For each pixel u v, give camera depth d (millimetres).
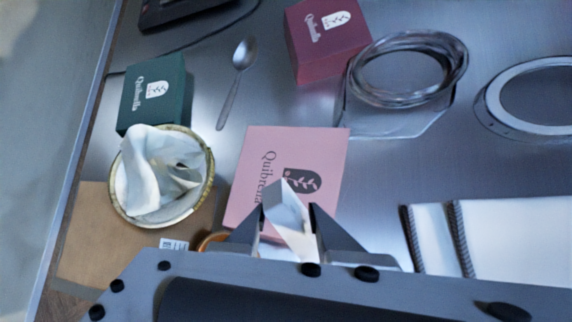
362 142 338
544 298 61
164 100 450
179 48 531
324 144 314
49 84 1585
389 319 52
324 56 347
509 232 248
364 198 318
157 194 387
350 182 330
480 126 291
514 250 245
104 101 592
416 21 353
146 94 474
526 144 270
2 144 1337
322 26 361
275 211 150
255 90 429
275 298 64
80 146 1873
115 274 438
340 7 358
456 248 266
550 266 232
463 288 69
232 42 480
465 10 331
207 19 526
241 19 487
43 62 1532
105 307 92
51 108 1614
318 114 373
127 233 452
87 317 89
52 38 1579
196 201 350
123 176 435
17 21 1360
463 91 307
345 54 342
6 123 1348
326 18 362
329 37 352
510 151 274
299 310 59
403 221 296
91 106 1952
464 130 296
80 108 1858
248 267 96
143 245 431
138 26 587
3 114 1329
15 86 1378
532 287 65
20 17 1374
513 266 242
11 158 1390
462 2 335
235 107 436
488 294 65
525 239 243
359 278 79
